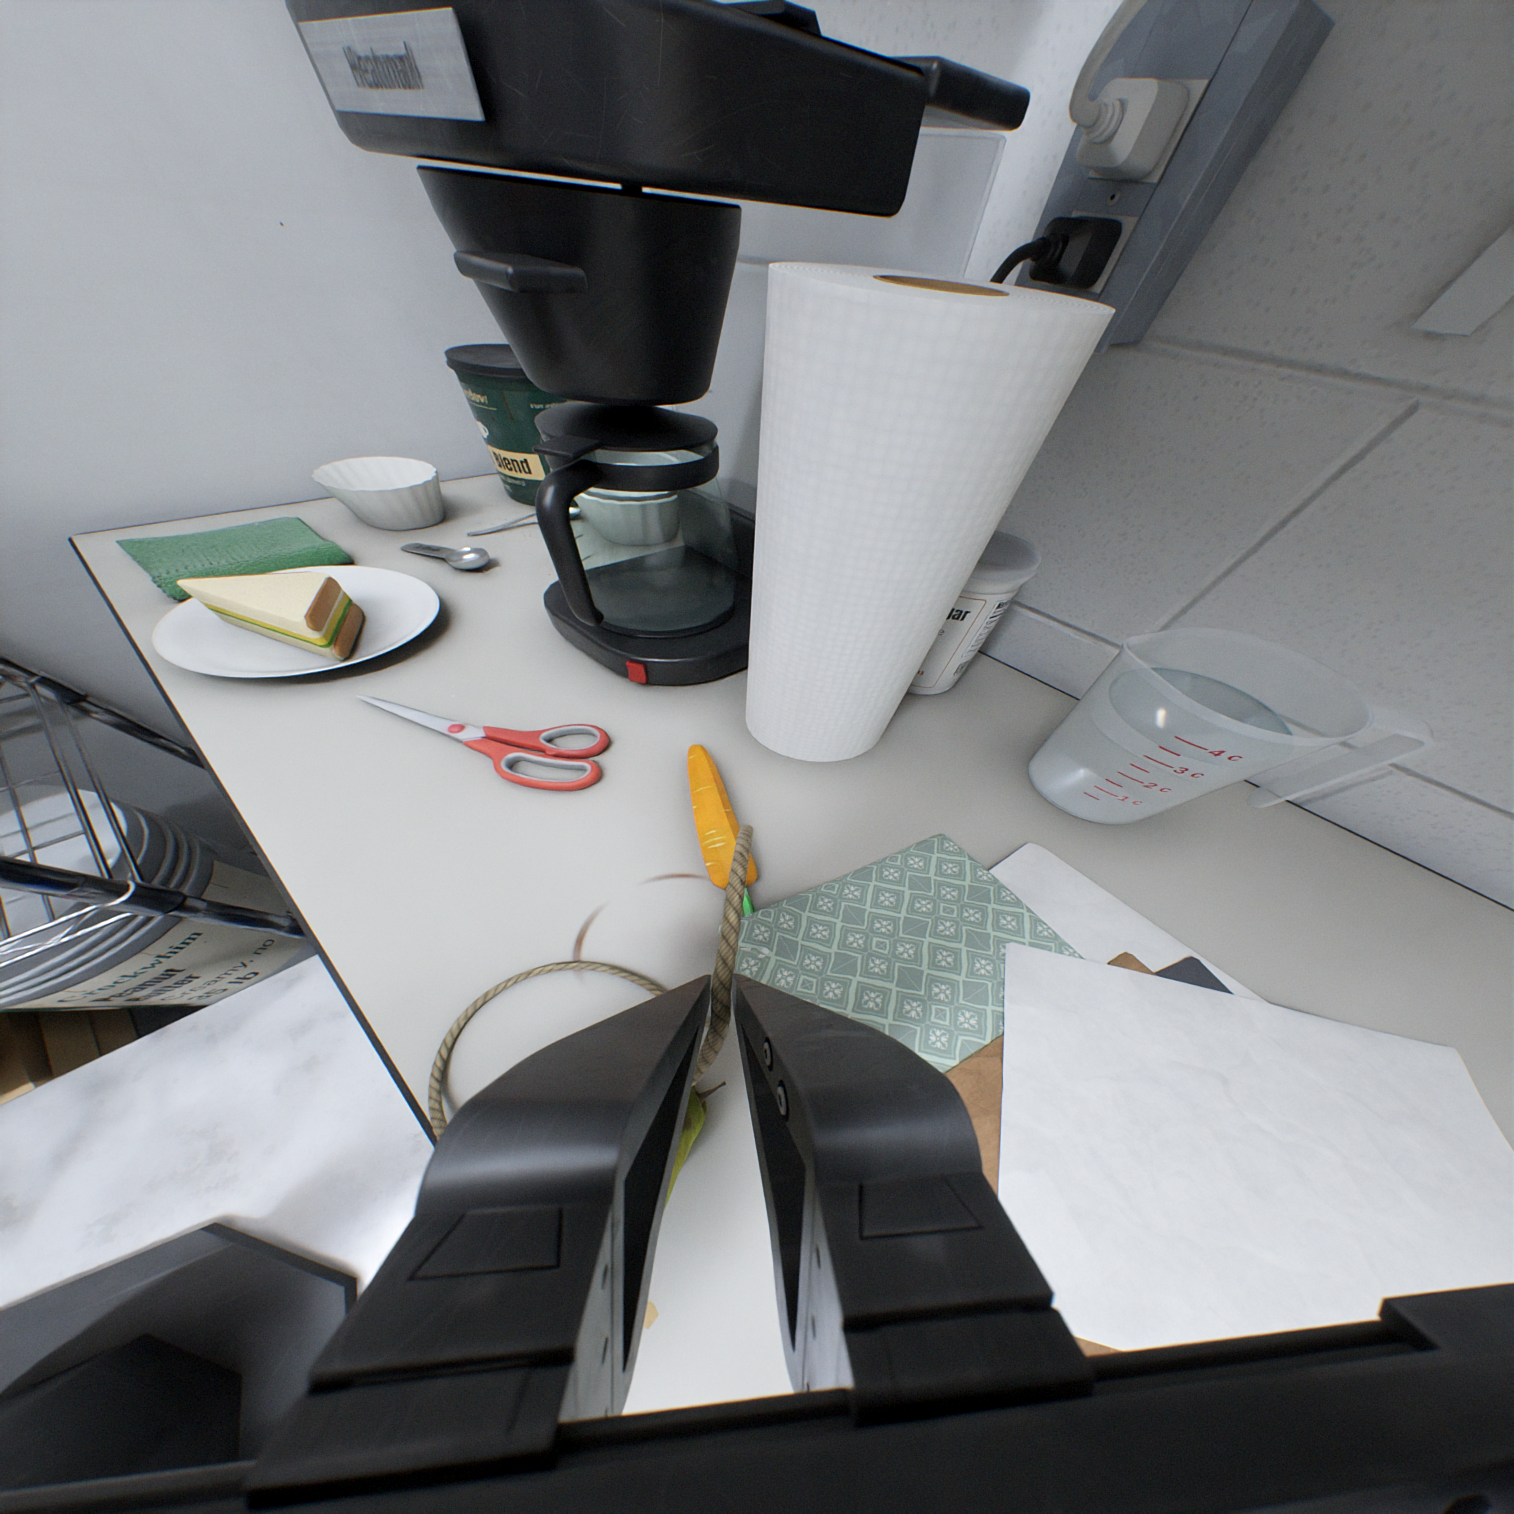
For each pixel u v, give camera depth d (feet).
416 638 1.384
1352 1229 0.682
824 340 0.480
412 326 1.727
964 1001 0.845
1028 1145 0.709
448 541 1.750
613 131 0.499
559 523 0.873
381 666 1.297
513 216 0.600
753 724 1.197
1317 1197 0.701
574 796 1.078
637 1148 0.192
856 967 0.868
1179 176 0.691
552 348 0.745
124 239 1.293
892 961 0.881
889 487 0.576
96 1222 0.798
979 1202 0.165
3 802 1.712
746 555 1.434
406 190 1.501
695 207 0.628
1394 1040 0.876
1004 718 1.371
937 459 0.545
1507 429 0.748
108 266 1.308
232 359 1.547
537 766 1.123
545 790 1.082
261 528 1.646
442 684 1.272
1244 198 0.766
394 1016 0.775
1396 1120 0.781
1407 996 0.937
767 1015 0.293
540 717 1.225
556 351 0.748
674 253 0.655
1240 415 0.919
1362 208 0.708
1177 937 0.978
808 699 0.978
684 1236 0.640
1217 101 0.635
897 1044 0.238
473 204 0.602
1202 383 0.924
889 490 0.579
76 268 1.284
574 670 1.352
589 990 0.823
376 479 1.803
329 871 0.920
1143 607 1.245
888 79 0.572
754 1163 0.694
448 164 1.511
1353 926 1.028
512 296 0.692
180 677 1.211
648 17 0.447
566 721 1.223
